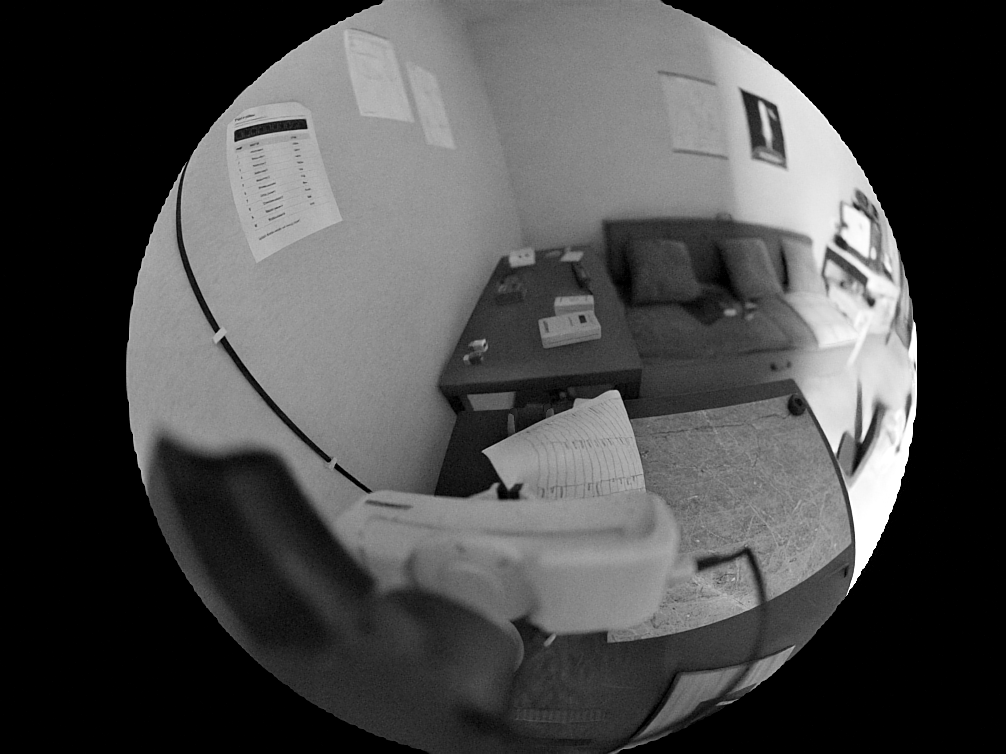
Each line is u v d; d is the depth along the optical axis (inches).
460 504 5.90
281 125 4.38
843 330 30.00
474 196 30.44
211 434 4.03
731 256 46.25
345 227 10.54
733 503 8.27
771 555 5.68
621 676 4.39
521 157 49.98
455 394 18.43
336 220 9.80
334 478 9.29
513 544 4.32
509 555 3.60
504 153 49.48
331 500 8.78
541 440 9.28
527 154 49.33
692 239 50.88
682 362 42.49
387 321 14.46
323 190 8.49
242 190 4.17
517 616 3.59
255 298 6.09
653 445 11.82
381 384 13.61
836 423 30.79
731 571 6.14
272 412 6.80
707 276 56.41
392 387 14.57
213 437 4.09
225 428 4.66
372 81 8.58
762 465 8.87
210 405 4.16
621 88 33.44
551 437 9.52
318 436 8.91
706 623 4.92
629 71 29.23
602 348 17.24
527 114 41.86
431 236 19.78
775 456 8.85
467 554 3.69
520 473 8.10
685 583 6.62
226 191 3.42
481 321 23.44
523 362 17.88
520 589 3.57
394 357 14.99
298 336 8.30
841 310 39.08
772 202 41.73
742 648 3.11
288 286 7.63
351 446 10.76
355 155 9.99
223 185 3.13
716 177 43.56
